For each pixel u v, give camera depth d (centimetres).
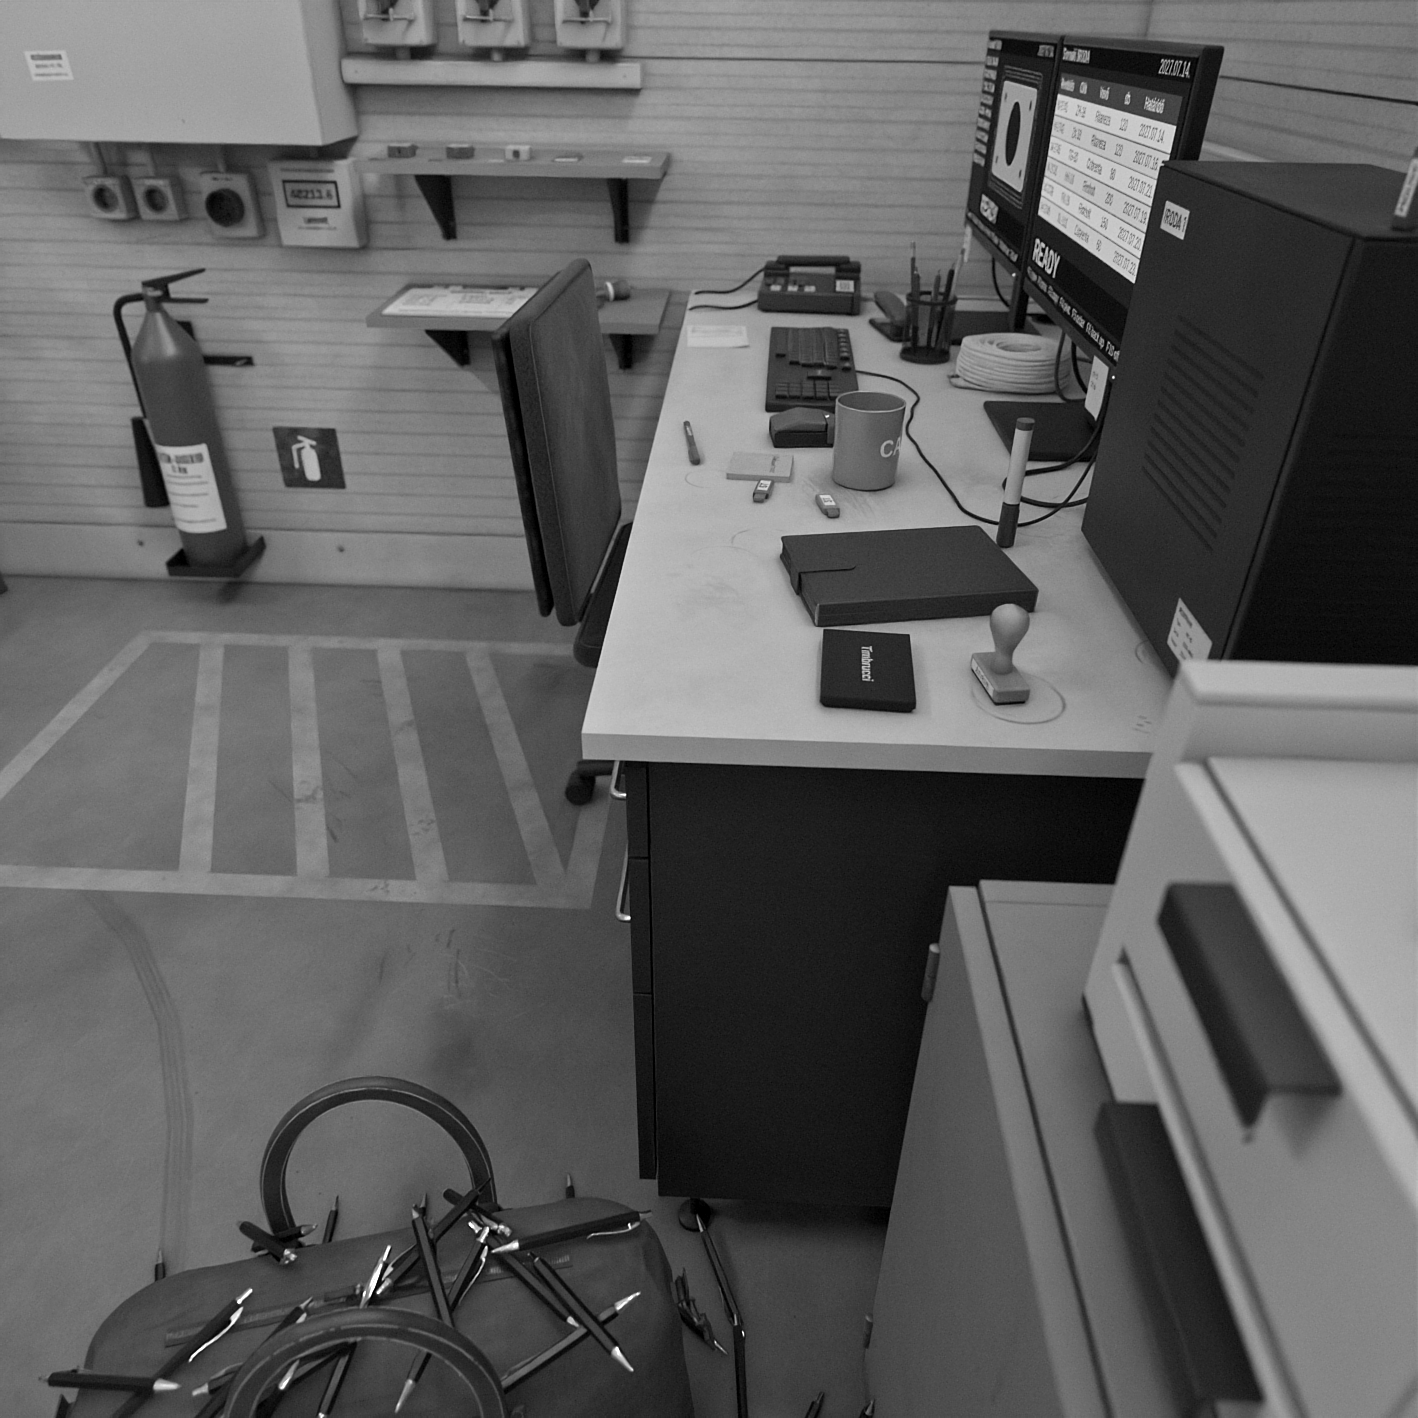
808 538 109.5
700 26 202.2
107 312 235.5
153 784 198.7
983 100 192.6
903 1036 104.2
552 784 200.2
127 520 262.5
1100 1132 50.9
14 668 232.6
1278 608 76.2
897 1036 104.2
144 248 227.8
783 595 104.1
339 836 186.9
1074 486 129.3
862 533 110.8
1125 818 88.7
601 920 170.5
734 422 147.9
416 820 190.7
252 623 250.9
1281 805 47.1
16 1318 117.8
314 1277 87.0
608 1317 82.0
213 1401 75.5
